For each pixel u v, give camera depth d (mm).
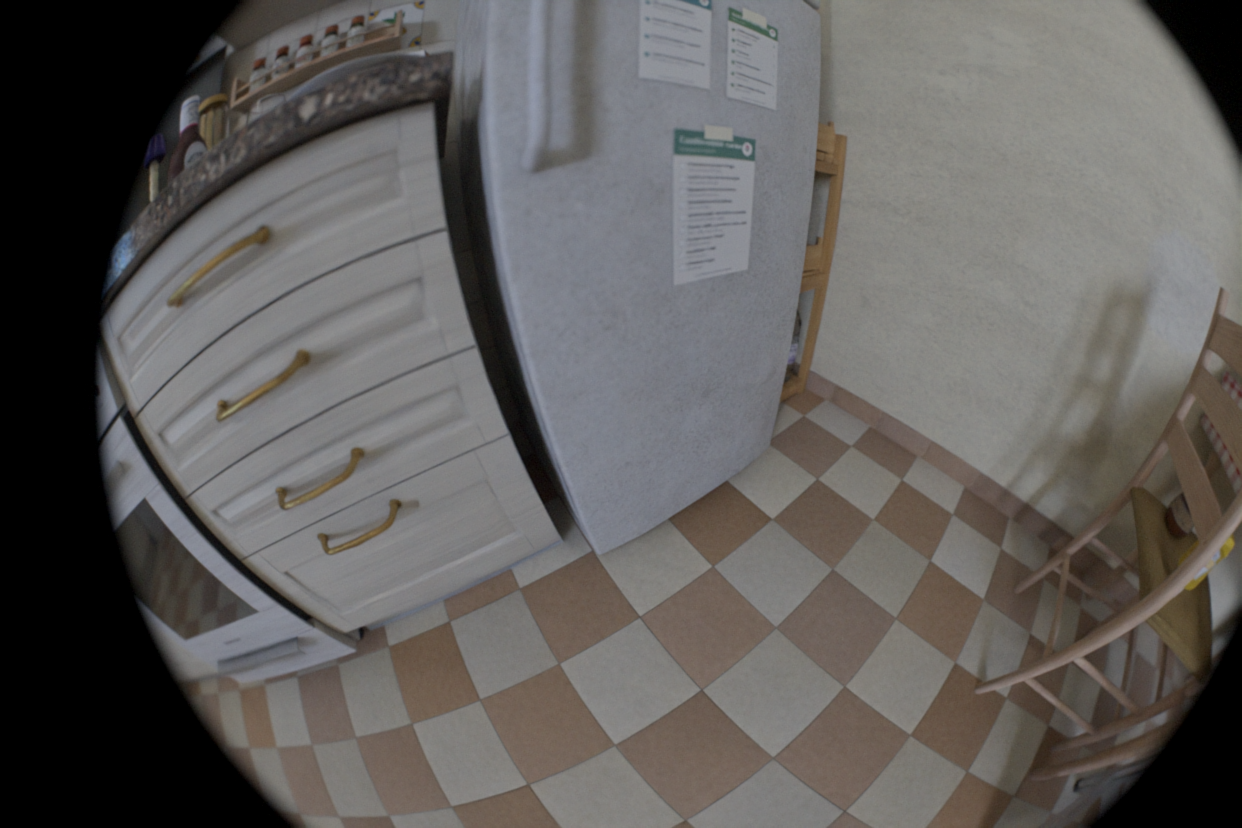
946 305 742
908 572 639
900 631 522
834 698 429
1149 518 175
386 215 223
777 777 306
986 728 262
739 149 399
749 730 394
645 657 520
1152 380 275
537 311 353
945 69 429
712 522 795
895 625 536
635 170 333
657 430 575
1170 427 168
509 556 551
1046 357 542
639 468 592
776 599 625
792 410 1156
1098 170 255
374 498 327
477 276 724
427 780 185
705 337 543
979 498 787
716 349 574
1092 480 460
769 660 513
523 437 1018
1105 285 351
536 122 211
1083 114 212
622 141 305
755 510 824
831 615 581
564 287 358
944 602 553
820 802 246
